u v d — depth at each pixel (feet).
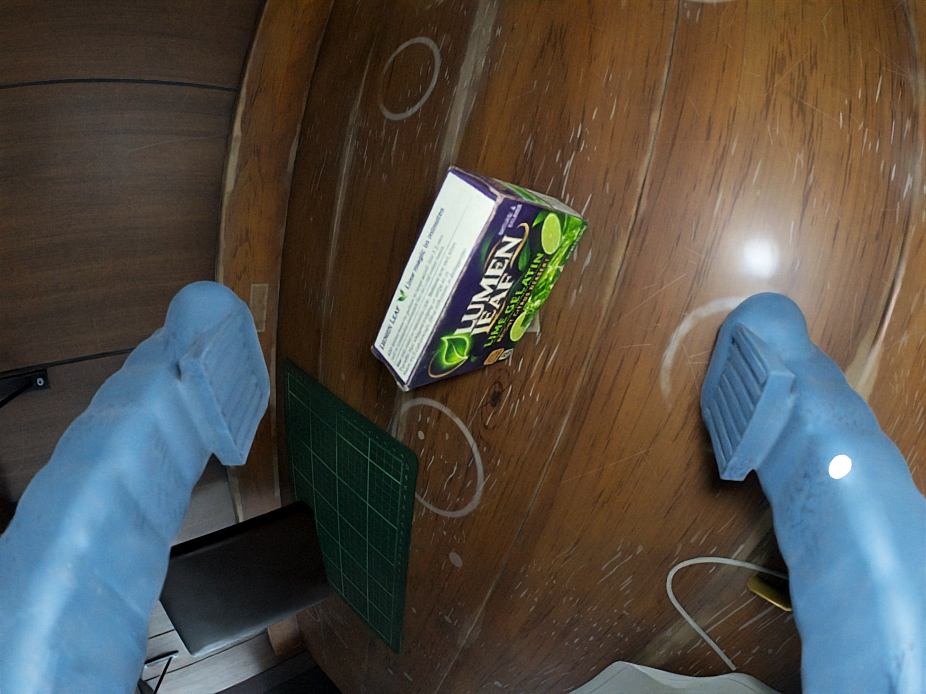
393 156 0.813
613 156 0.513
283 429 1.440
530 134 0.594
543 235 0.486
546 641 0.725
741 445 0.291
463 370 0.602
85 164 0.659
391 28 0.762
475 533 0.816
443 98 0.698
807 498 0.201
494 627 0.828
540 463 0.680
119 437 0.201
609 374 0.575
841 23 0.227
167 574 0.916
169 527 0.230
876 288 0.303
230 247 1.074
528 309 0.599
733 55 0.358
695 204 0.452
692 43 0.390
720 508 0.475
